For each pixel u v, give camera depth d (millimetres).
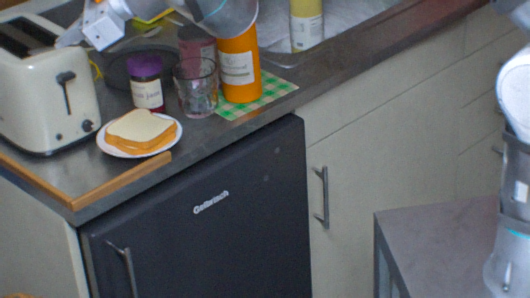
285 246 2151
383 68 2244
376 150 2342
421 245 1668
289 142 2033
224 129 1894
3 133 1893
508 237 1502
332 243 2350
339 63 2101
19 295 1772
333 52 2148
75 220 1694
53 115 1809
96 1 1568
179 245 1905
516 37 2621
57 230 1769
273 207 2072
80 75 1819
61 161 1830
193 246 1936
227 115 1937
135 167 1760
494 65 2591
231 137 1901
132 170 1752
